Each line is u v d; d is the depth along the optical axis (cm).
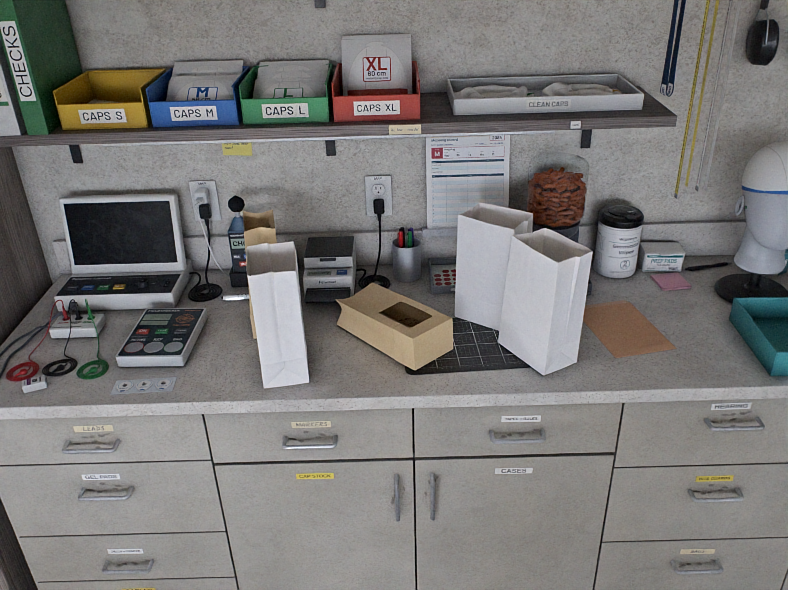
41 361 162.9
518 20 170.6
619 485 164.6
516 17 170.3
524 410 153.7
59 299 179.8
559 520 170.0
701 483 164.5
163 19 169.8
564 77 175.1
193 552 174.2
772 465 162.0
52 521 168.7
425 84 177.8
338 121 157.7
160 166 187.6
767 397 148.8
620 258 186.1
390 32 171.7
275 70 169.3
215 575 178.3
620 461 161.0
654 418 155.1
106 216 184.6
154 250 187.7
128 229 185.8
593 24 171.2
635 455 160.2
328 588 181.1
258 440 157.1
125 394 151.2
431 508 162.8
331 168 188.3
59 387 154.0
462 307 171.7
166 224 185.4
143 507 166.7
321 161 187.3
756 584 181.7
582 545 174.2
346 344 165.6
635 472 162.7
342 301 168.8
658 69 176.5
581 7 169.3
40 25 153.8
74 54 170.7
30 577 187.9
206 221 192.3
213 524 169.6
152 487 163.6
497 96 165.1
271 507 167.1
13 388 154.2
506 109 159.3
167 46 172.8
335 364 158.7
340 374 155.3
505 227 154.9
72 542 172.2
